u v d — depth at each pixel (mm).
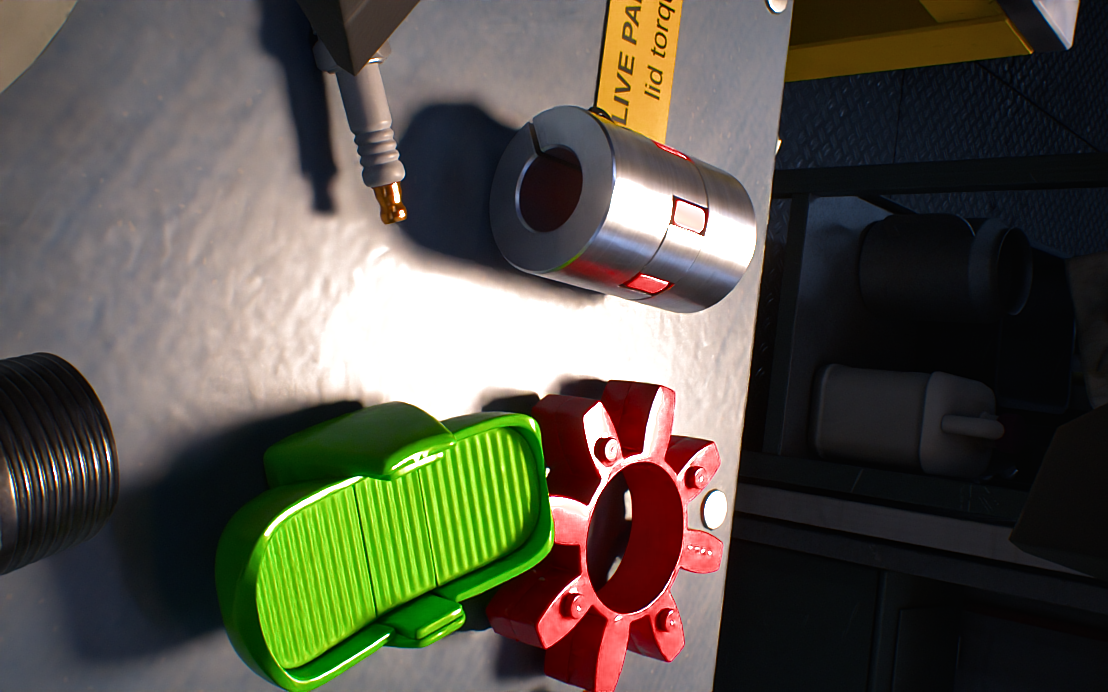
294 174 241
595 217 256
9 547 171
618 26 312
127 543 219
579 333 308
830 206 1635
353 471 222
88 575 213
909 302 1657
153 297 220
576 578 281
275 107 237
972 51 528
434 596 245
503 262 286
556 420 286
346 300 252
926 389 1495
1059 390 1959
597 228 255
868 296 1696
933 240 1625
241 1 231
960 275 1587
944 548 1394
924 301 1640
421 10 264
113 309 214
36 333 205
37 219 204
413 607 241
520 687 297
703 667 355
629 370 323
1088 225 2971
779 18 369
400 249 263
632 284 278
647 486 316
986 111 2497
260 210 236
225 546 211
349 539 230
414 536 243
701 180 281
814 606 1648
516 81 287
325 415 250
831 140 2040
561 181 283
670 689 344
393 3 76
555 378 302
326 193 247
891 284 1661
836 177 1566
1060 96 2794
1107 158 1327
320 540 224
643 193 261
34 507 173
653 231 266
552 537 260
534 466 260
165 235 221
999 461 1654
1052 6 488
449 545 249
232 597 208
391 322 262
